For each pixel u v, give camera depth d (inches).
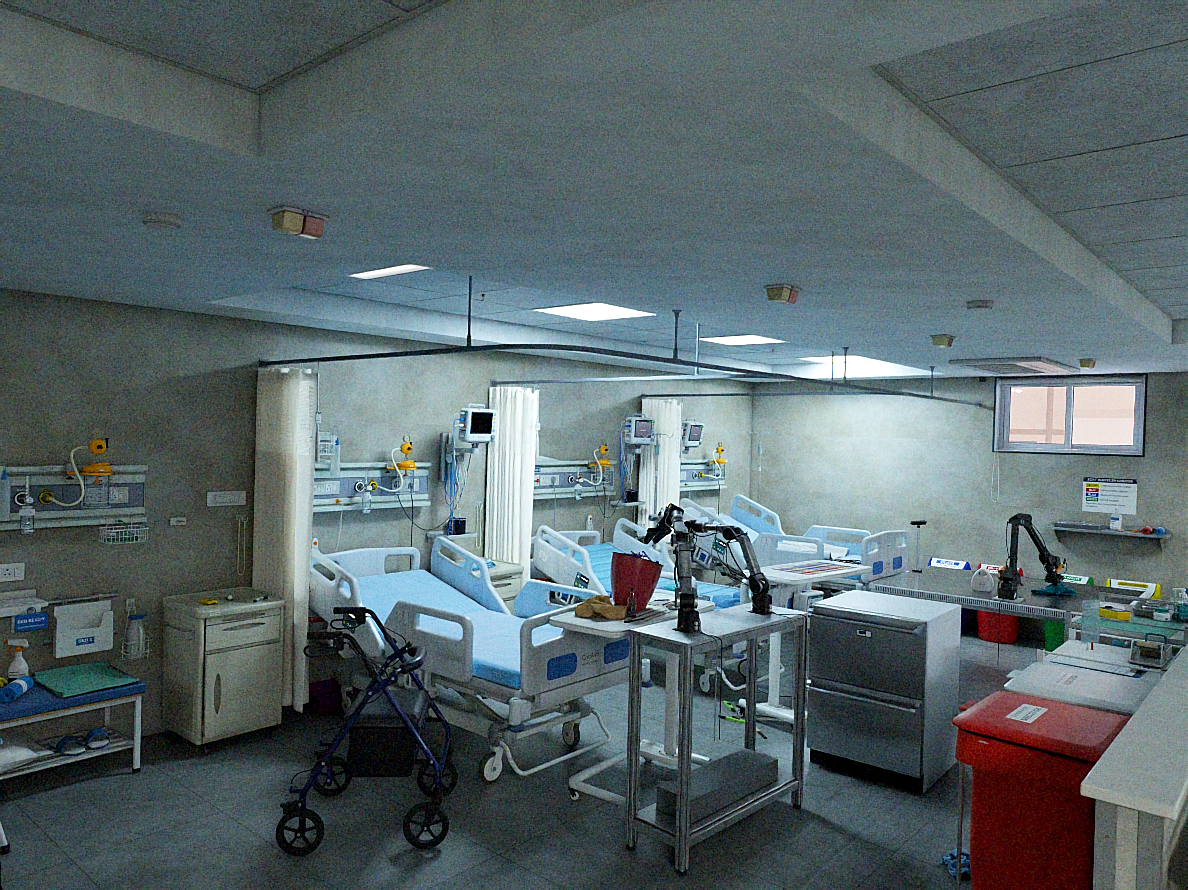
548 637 183.64
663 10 50.01
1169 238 124.69
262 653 184.22
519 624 195.45
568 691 162.56
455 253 119.86
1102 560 287.63
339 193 90.83
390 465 226.92
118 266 137.27
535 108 65.56
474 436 232.95
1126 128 82.58
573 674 163.49
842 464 348.94
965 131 84.28
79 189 92.28
